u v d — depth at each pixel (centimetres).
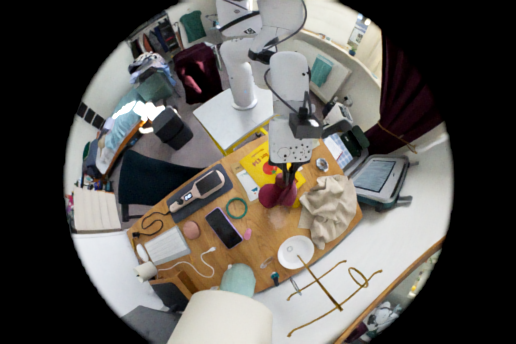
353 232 39.1
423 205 11.0
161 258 34.8
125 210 37.1
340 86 90.2
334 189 37.3
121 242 32.4
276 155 25.9
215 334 5.4
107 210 83.5
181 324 5.6
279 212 40.4
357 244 31.1
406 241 11.8
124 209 36.5
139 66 52.5
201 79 94.9
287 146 24.3
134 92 89.8
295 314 18.3
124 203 36.4
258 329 8.5
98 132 76.3
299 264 35.7
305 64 13.4
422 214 10.0
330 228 37.5
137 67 50.2
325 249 37.8
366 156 63.8
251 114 47.3
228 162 43.4
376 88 48.1
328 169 43.1
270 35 10.3
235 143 47.0
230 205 40.8
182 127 101.8
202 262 36.8
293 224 39.7
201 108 48.5
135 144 128.5
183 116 133.4
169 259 35.2
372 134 59.0
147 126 133.7
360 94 73.1
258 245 38.4
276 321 17.9
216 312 10.2
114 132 73.8
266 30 9.5
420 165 20.1
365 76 53.8
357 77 65.8
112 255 19.6
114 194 112.9
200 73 82.2
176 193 40.9
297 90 16.2
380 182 40.1
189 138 122.8
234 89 37.3
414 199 17.4
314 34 56.5
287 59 12.7
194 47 61.3
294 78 14.9
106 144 70.3
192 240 38.3
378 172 46.6
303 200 39.4
